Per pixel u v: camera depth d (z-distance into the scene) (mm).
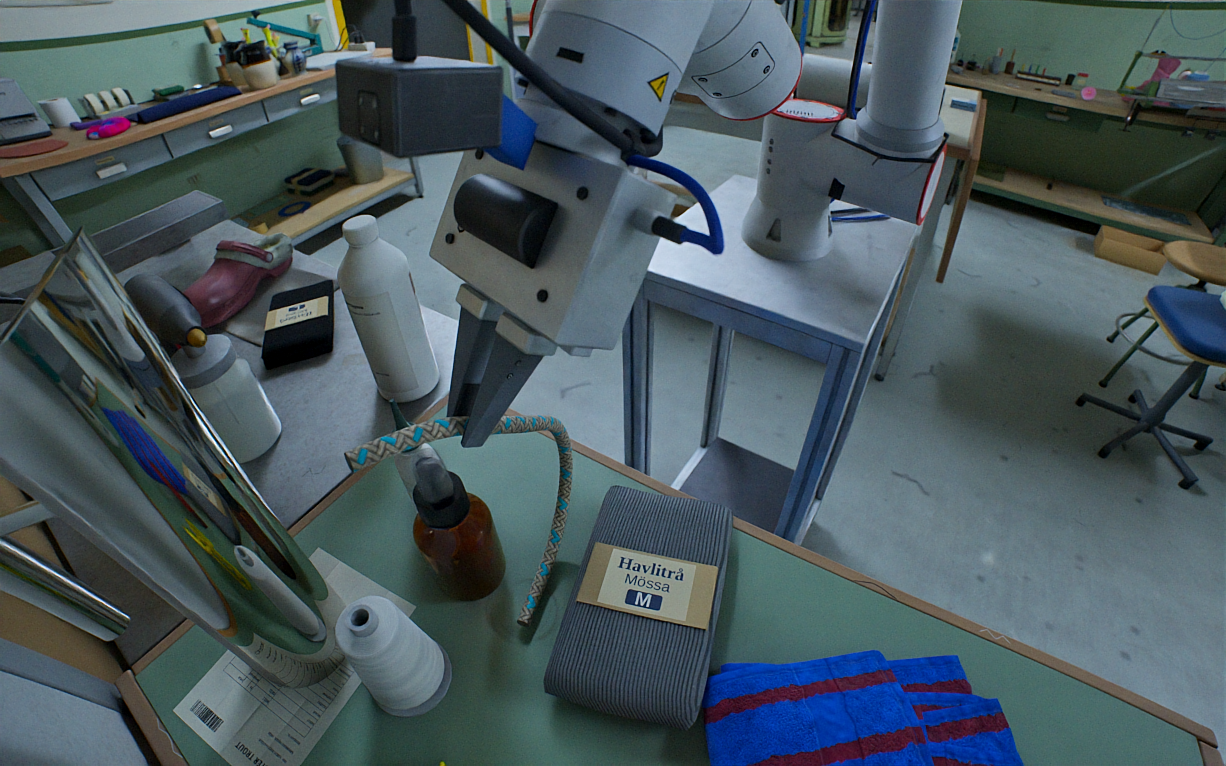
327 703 374
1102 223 2802
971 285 2467
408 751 351
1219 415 1758
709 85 329
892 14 533
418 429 291
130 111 2133
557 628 430
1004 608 1272
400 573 466
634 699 363
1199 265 1594
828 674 373
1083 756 329
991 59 3054
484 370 321
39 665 327
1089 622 1219
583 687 370
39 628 370
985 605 1284
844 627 421
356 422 680
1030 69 2817
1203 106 2146
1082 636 1193
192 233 944
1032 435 1729
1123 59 2680
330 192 3055
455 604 445
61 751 281
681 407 1890
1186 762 325
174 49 2354
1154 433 1613
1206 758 326
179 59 2388
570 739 362
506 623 433
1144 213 2789
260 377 750
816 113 729
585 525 507
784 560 473
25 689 300
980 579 1343
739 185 1050
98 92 2082
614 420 1849
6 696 282
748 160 3682
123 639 447
